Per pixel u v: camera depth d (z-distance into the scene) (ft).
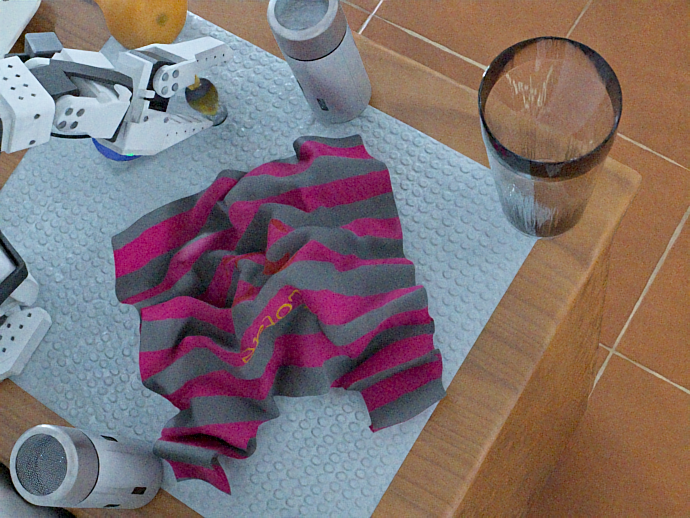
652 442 5.094
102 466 1.944
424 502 2.249
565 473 5.048
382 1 5.722
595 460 5.067
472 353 2.337
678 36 5.684
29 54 2.126
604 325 5.244
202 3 2.571
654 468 5.061
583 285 2.406
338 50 2.185
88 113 1.946
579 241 2.410
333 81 2.273
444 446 2.282
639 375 5.180
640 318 5.257
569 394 3.865
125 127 2.112
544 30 5.681
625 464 5.064
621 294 5.288
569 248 2.405
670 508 5.011
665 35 5.684
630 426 5.113
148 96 2.127
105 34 2.547
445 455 2.277
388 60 2.528
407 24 5.683
